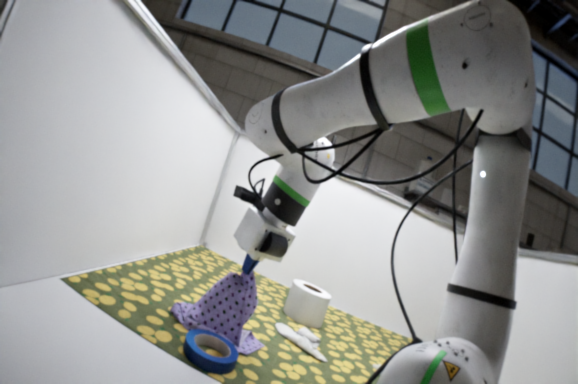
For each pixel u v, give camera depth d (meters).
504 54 0.309
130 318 0.602
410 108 0.420
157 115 0.833
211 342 0.652
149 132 0.821
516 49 0.304
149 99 0.769
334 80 0.497
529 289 1.129
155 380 0.461
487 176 0.448
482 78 0.338
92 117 0.581
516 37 0.299
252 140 0.642
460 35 0.337
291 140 0.587
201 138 1.191
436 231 1.479
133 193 0.832
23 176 0.443
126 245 0.869
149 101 0.772
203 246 1.544
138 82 0.699
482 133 0.449
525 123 0.423
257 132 0.620
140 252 0.969
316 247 1.526
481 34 0.318
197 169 1.250
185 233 1.331
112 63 0.587
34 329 0.401
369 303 1.485
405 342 1.325
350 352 0.967
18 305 0.425
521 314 1.128
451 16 0.351
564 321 0.863
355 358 0.930
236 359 0.601
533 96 0.373
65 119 0.508
